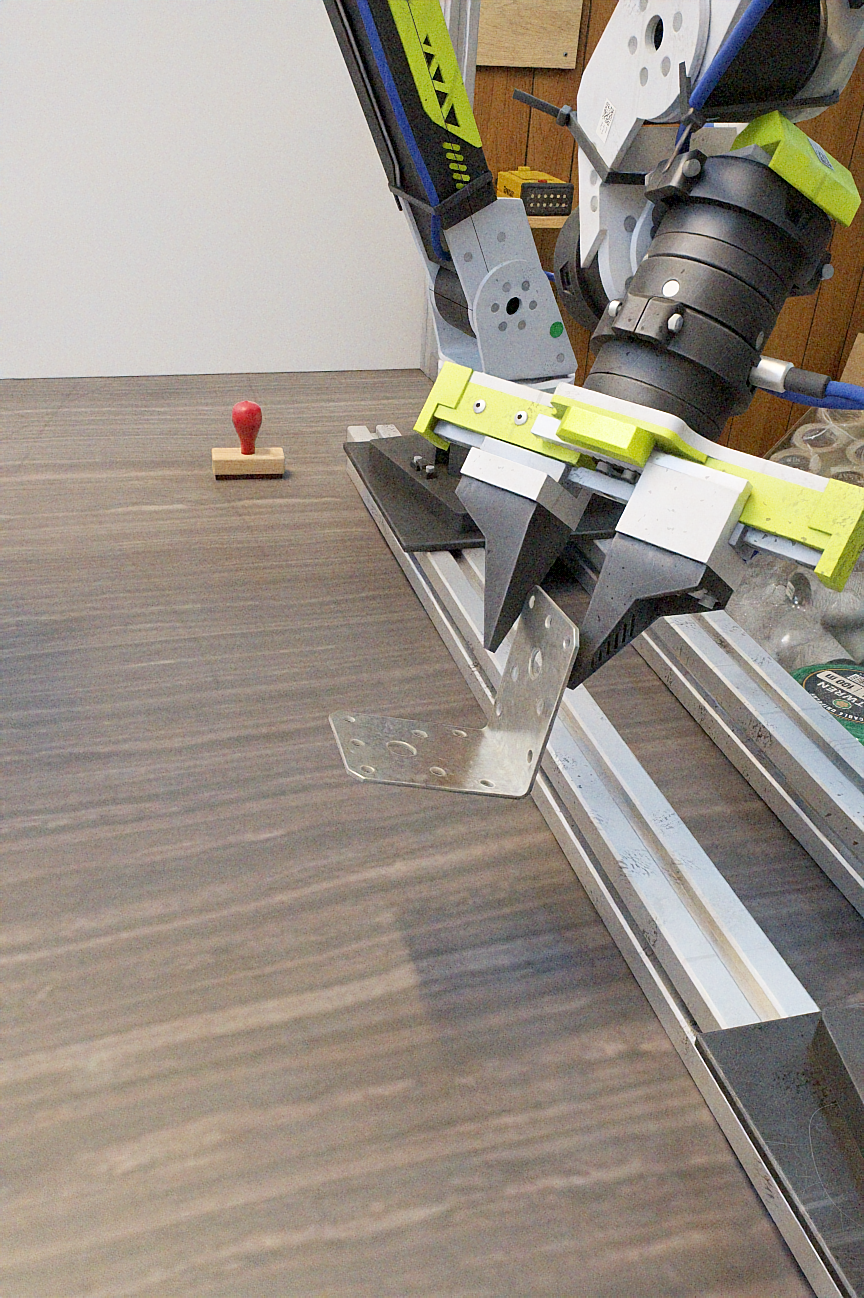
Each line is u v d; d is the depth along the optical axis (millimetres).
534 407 455
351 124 1064
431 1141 404
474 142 653
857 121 2524
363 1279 360
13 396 1058
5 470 906
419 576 750
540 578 460
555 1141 406
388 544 827
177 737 606
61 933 480
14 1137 397
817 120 2500
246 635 703
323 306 1143
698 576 397
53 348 1096
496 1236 375
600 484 438
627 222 462
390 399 1111
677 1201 389
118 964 467
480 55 2241
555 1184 392
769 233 410
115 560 781
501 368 734
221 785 572
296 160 1067
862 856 508
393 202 1110
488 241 692
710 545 394
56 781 568
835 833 538
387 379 1166
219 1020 445
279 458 912
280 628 712
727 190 406
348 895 509
